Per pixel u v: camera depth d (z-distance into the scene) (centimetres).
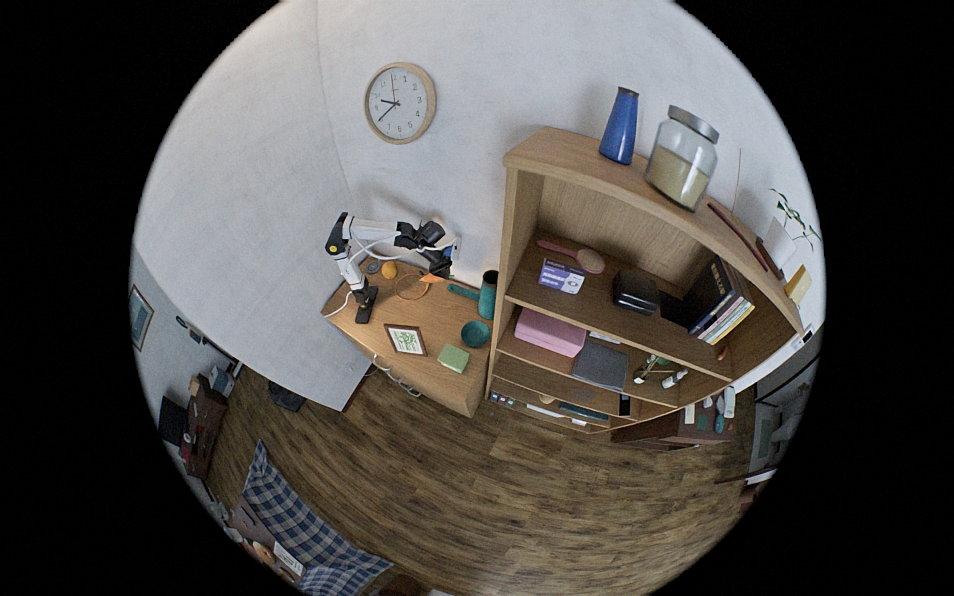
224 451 65.4
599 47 19.3
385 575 43.2
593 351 67.2
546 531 77.0
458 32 26.1
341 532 64.3
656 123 26.4
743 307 23.9
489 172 57.4
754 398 83.5
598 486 94.2
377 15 20.5
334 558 38.6
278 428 109.1
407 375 91.9
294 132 47.2
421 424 130.9
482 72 34.8
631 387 58.6
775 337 14.2
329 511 74.8
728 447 67.9
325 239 86.0
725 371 30.2
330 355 108.7
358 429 123.9
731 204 24.8
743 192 19.9
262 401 120.2
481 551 69.1
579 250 56.1
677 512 51.6
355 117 55.2
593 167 22.8
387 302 95.8
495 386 115.9
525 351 69.6
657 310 44.5
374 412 133.5
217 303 38.8
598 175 21.2
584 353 66.9
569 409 100.1
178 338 55.3
